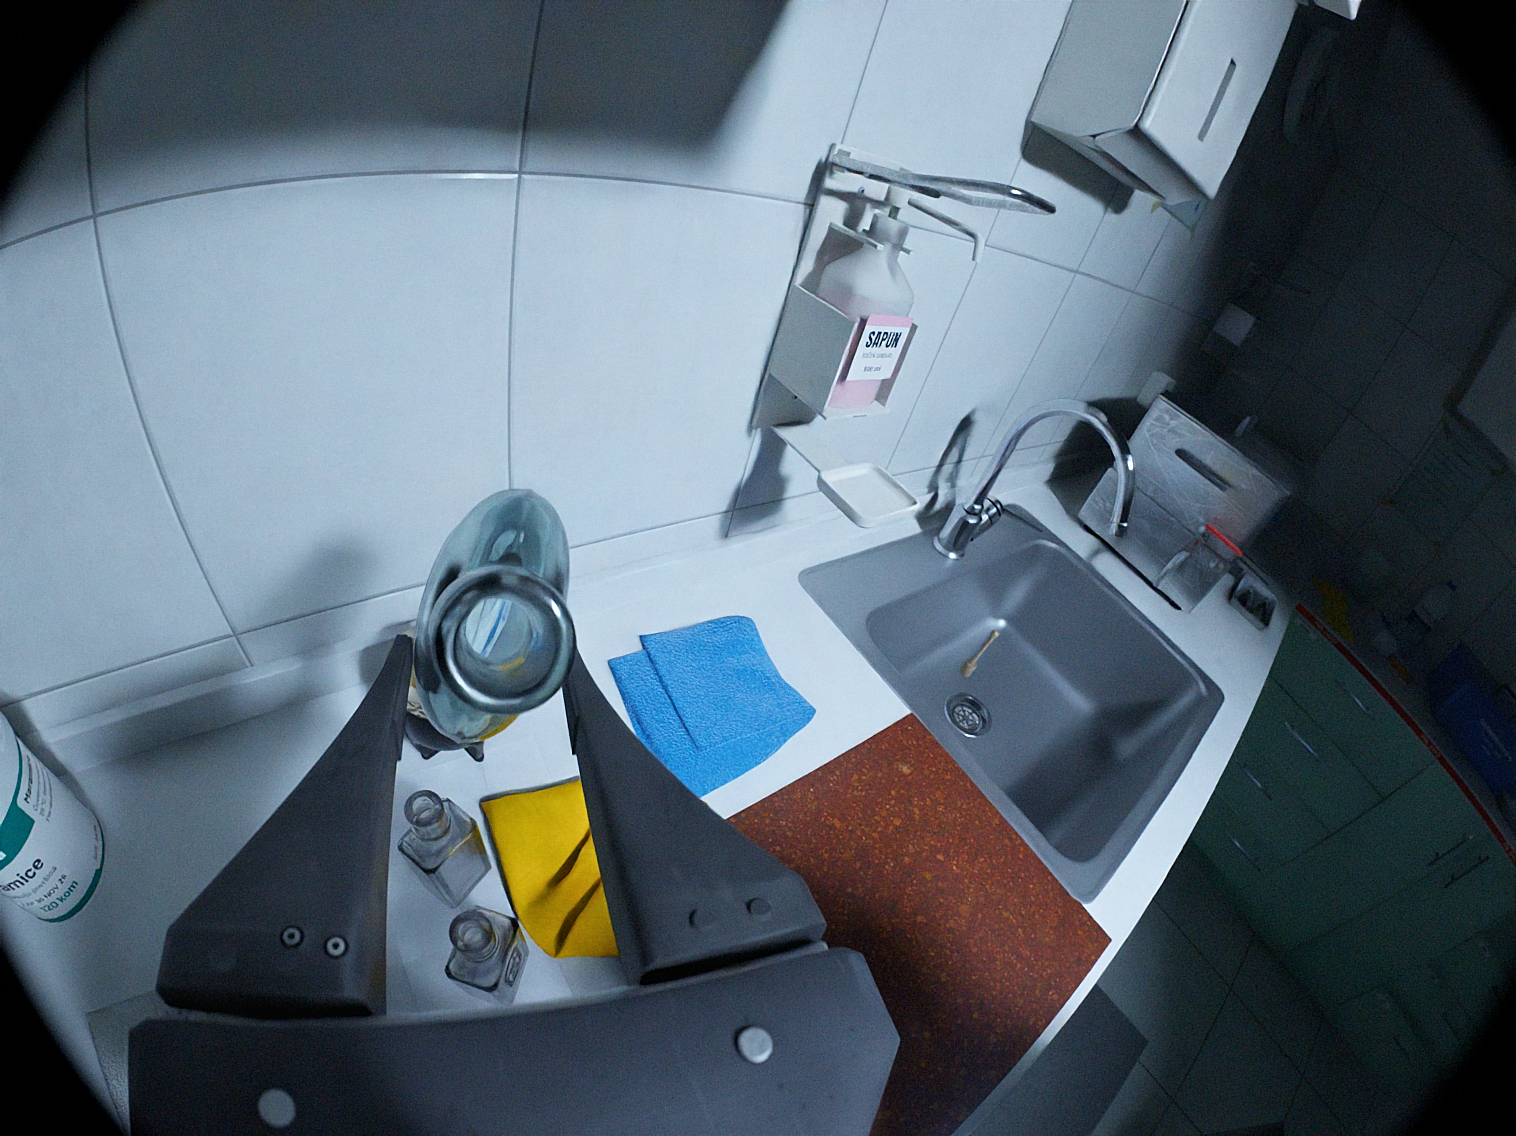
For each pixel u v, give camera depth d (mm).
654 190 362
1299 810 1263
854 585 758
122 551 276
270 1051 53
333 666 441
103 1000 207
